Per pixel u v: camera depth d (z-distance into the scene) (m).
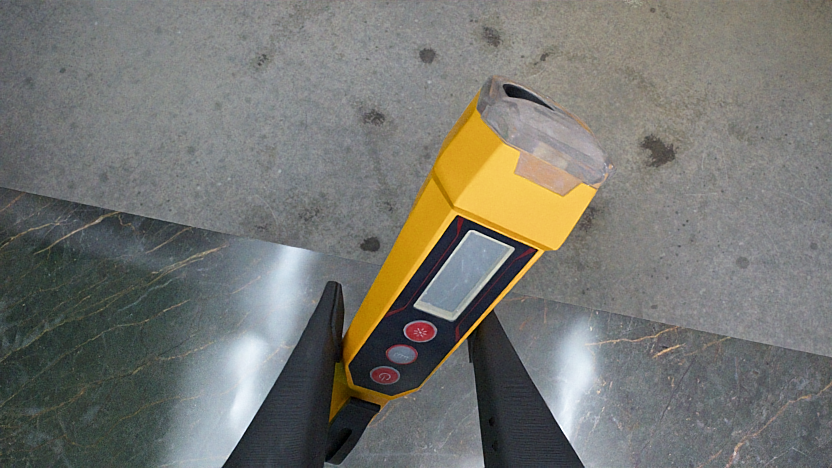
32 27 1.416
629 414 0.375
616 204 1.330
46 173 1.334
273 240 1.305
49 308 0.386
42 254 0.394
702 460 0.369
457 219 0.114
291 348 0.382
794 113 1.383
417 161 1.348
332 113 1.371
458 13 1.431
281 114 1.370
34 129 1.358
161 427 0.370
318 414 0.126
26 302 0.387
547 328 0.386
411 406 0.375
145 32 1.414
